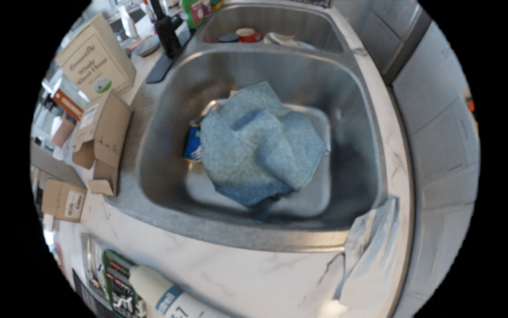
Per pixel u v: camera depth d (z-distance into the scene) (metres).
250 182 0.435
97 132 0.187
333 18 0.450
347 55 0.343
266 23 0.566
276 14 0.514
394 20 0.814
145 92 0.309
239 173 0.433
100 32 0.147
